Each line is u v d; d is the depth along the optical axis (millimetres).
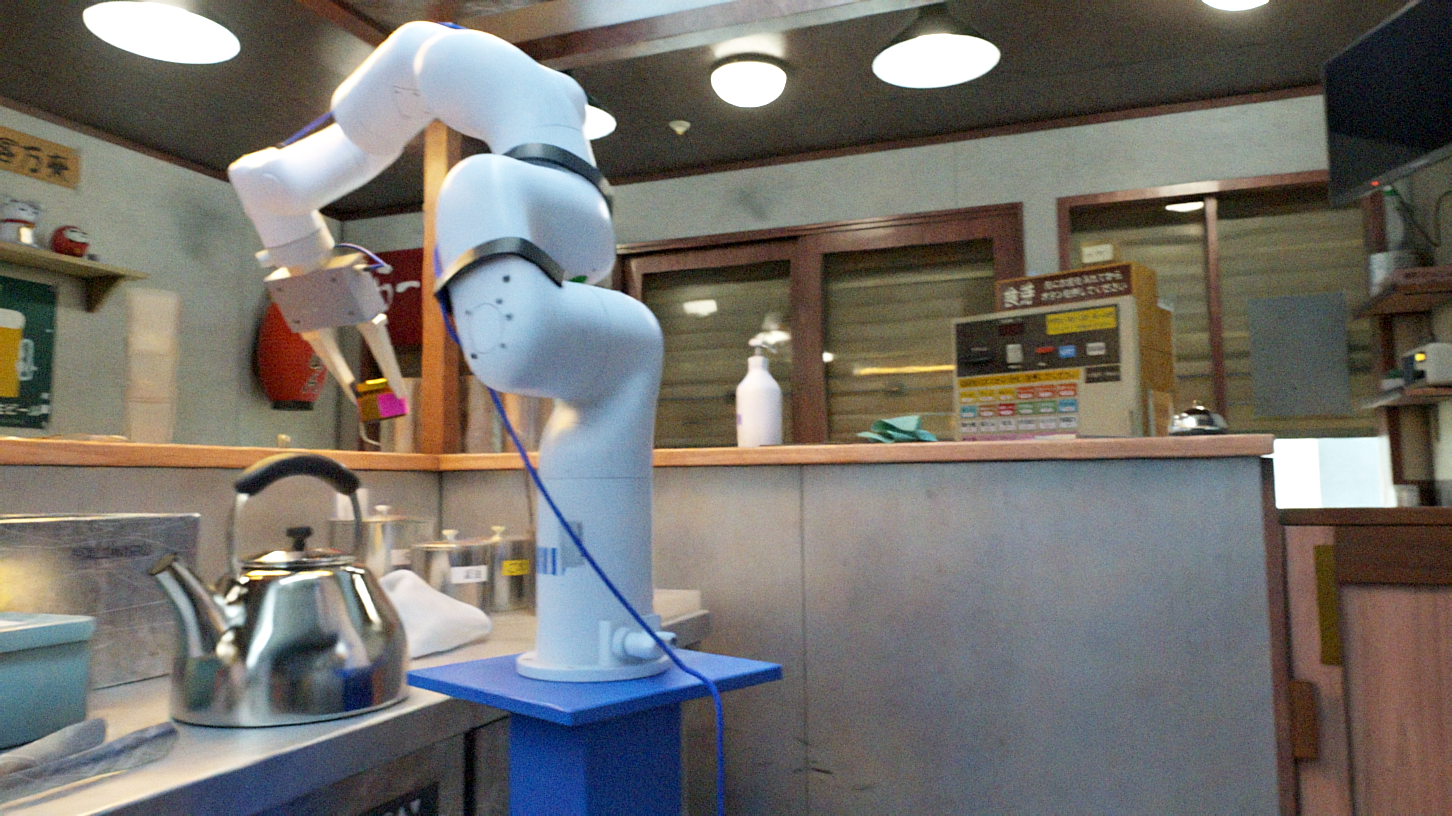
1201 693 1371
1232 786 1349
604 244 844
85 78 3266
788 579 1594
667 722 800
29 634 747
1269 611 1347
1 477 1110
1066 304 3126
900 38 1995
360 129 1047
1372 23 2969
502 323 731
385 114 1024
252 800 694
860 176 3993
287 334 4259
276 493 1478
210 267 4179
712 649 1631
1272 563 1350
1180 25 2971
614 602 776
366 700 833
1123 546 1421
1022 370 3206
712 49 3102
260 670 793
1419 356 2898
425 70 896
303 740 749
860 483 1564
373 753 810
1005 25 2960
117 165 3798
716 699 713
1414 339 3273
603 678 752
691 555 1656
